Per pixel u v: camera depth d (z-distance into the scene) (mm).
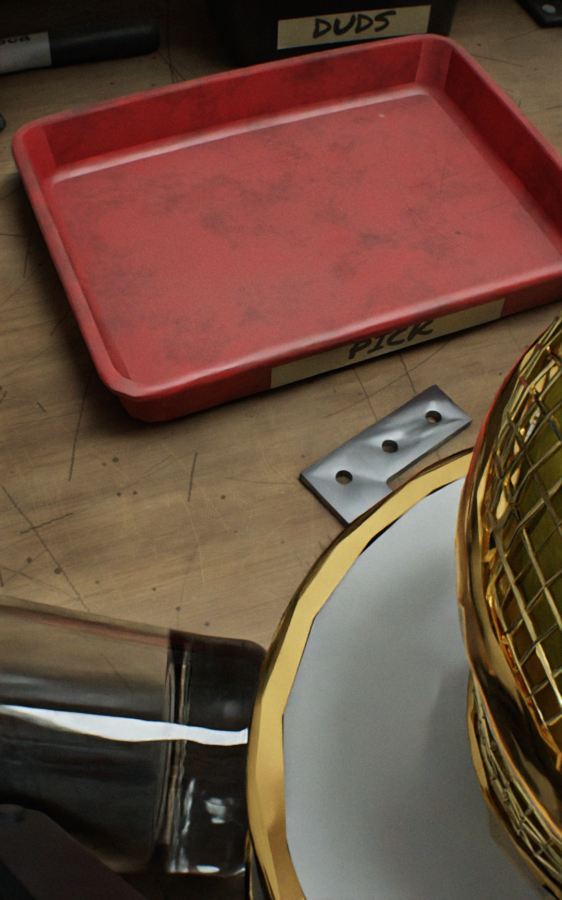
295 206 421
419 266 405
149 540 340
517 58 494
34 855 130
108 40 469
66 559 335
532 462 60
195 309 389
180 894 278
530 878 88
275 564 337
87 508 346
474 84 441
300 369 365
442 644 104
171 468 355
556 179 408
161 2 510
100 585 331
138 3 509
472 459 69
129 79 472
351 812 95
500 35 505
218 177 429
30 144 408
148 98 419
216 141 442
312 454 361
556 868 78
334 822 95
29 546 337
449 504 116
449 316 376
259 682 105
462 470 119
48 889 117
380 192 428
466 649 65
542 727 58
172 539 341
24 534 339
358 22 461
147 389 336
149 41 474
